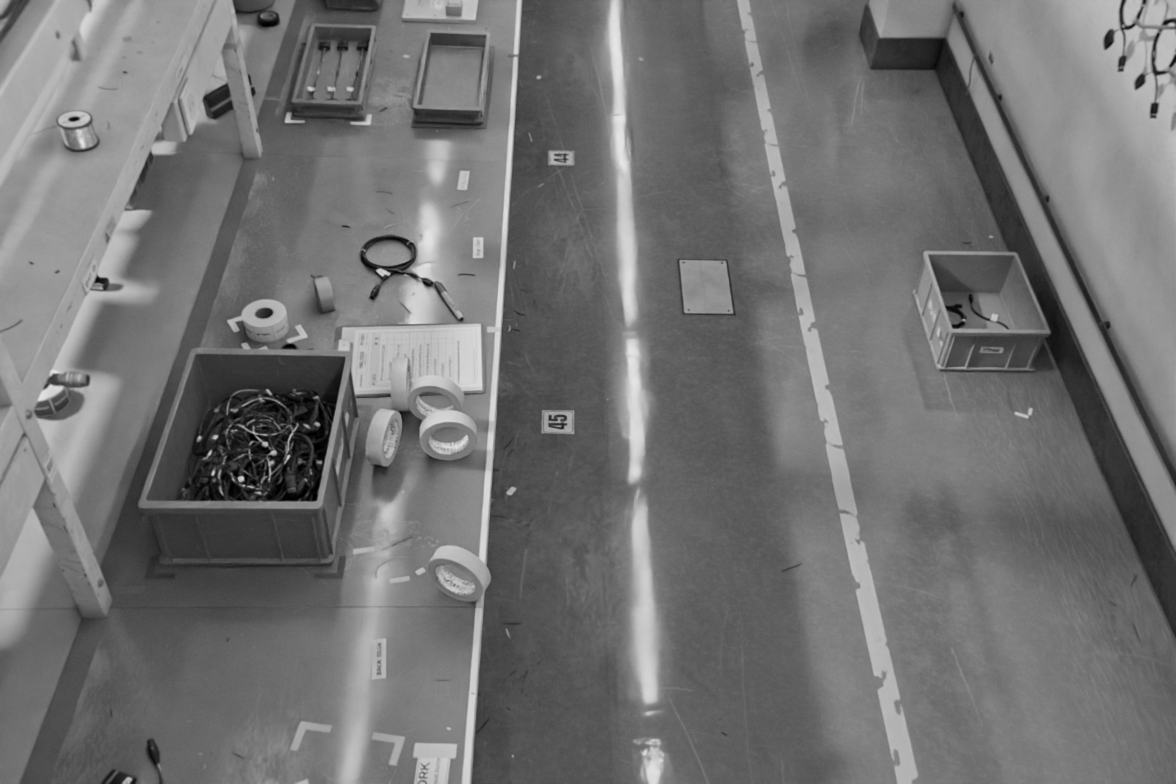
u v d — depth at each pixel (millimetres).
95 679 2004
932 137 4750
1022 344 3726
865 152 4662
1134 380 3354
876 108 4890
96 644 2050
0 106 1066
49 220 2031
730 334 3882
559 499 3358
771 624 3088
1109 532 3353
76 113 2171
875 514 3364
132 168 2187
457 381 2523
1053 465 3523
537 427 3554
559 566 3193
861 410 3655
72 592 2036
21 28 1145
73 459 2340
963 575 3226
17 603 2105
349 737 1941
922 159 4638
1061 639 3096
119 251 2793
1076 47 3779
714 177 4510
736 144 4673
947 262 3966
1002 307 4012
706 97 4910
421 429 2324
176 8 2555
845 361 3809
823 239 4260
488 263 2815
